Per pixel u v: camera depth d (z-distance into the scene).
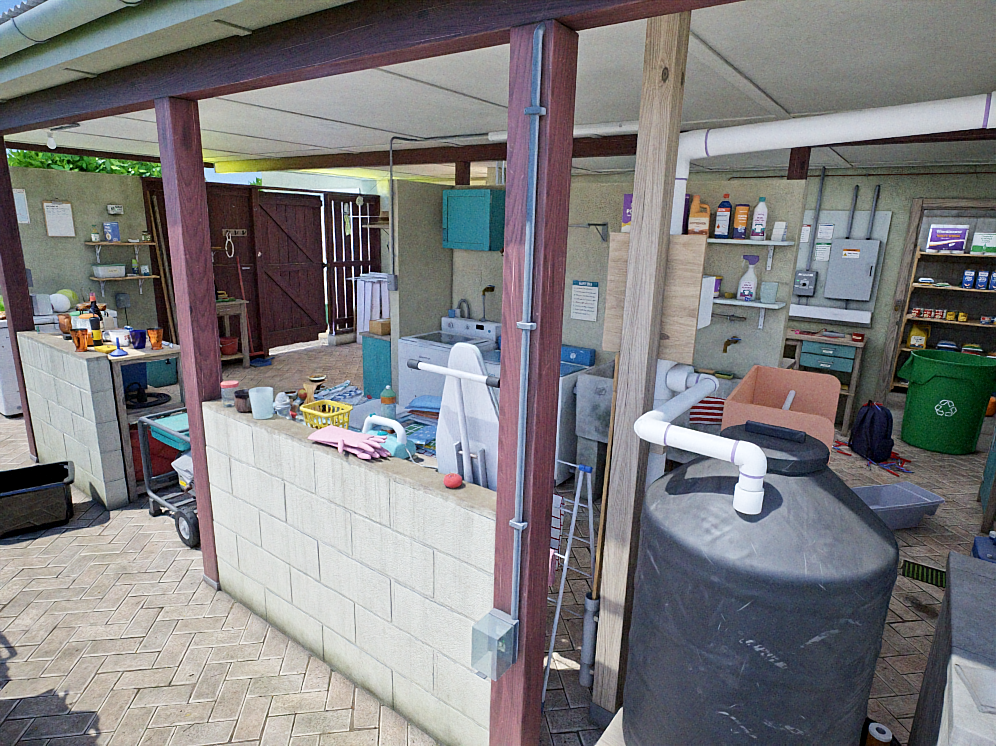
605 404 3.611
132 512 3.546
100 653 2.405
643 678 1.534
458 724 1.957
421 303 4.691
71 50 2.293
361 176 8.271
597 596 2.082
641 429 1.429
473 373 1.785
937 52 1.949
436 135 4.156
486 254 4.684
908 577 3.123
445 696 1.971
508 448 1.601
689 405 1.644
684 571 1.360
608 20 1.307
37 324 5.093
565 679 2.345
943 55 1.978
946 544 3.484
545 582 1.739
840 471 4.499
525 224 1.440
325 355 7.786
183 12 1.802
